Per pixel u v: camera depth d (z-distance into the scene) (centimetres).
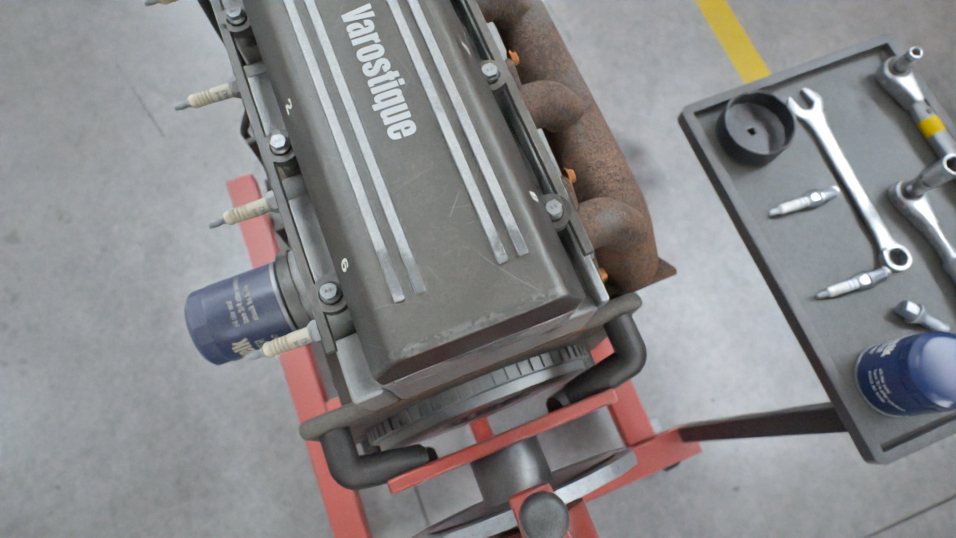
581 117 50.4
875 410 64.3
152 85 162.5
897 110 74.8
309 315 55.2
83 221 151.2
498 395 53.0
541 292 33.3
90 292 146.0
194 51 165.7
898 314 67.4
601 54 167.1
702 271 149.5
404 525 132.1
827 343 66.3
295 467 135.2
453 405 53.0
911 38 169.9
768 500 134.5
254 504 132.9
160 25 167.9
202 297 55.0
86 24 167.7
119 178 154.6
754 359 143.4
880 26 170.9
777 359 143.5
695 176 156.9
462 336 32.6
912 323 67.1
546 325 40.2
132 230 150.7
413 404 52.7
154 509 132.3
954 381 56.3
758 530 132.7
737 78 165.4
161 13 169.0
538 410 139.4
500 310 32.9
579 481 47.6
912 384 57.1
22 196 152.9
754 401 140.6
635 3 172.0
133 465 134.9
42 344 142.3
